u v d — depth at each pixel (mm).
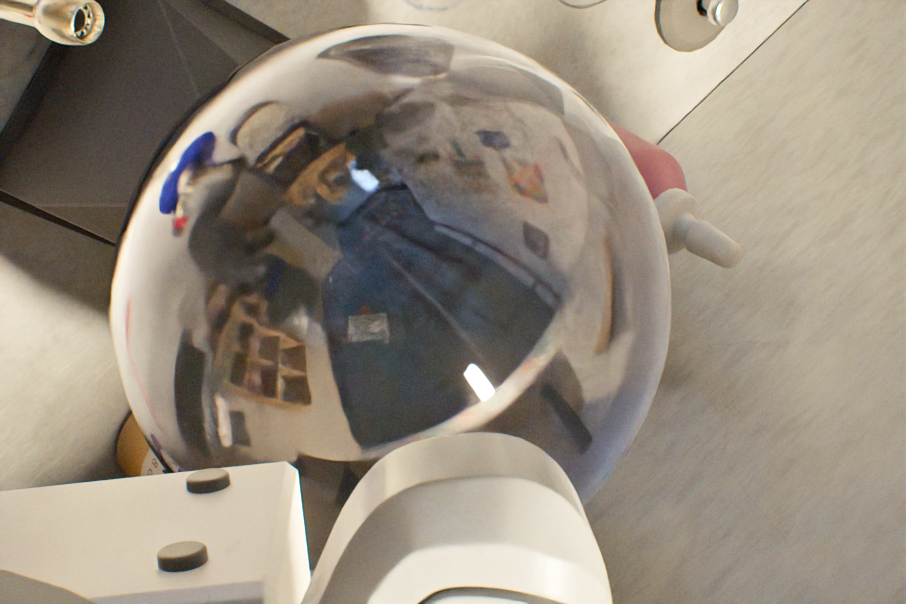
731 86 937
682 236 746
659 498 781
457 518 147
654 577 755
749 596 730
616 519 782
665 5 877
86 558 195
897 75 894
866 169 860
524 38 830
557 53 850
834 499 745
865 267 820
